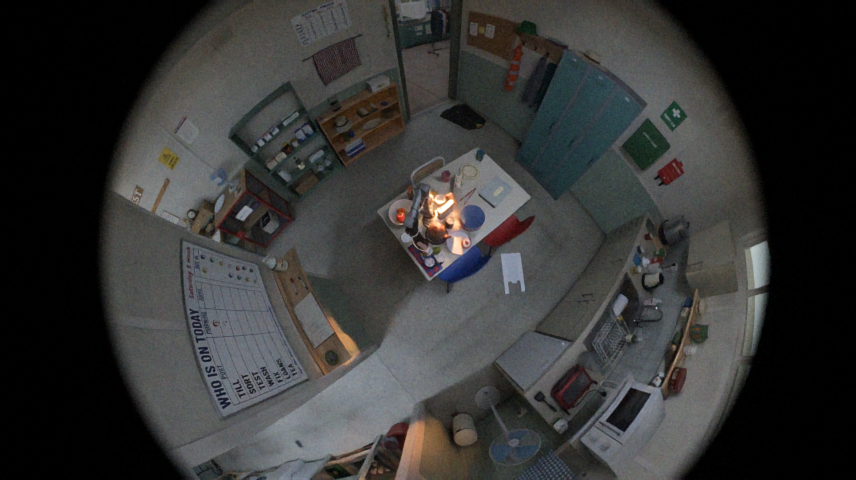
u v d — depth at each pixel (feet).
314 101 5.204
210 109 2.191
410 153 8.593
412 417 4.894
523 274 7.004
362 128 7.748
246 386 1.359
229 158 4.122
